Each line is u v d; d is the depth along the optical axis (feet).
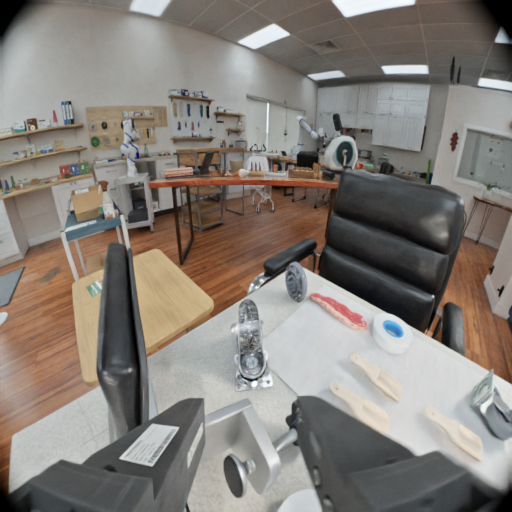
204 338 1.221
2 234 6.218
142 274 2.312
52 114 7.417
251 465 0.545
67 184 7.790
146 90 10.289
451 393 0.852
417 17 7.199
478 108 8.760
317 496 0.234
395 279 2.230
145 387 0.441
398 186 2.071
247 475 0.529
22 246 7.326
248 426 0.589
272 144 19.323
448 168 11.117
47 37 6.082
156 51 9.860
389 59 12.402
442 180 11.604
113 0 6.929
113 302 0.566
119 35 8.265
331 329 1.289
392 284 2.227
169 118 11.802
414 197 1.947
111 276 0.675
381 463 0.185
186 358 1.094
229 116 14.807
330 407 0.329
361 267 2.504
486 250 9.420
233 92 14.349
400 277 2.193
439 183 11.803
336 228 2.709
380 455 0.198
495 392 0.686
